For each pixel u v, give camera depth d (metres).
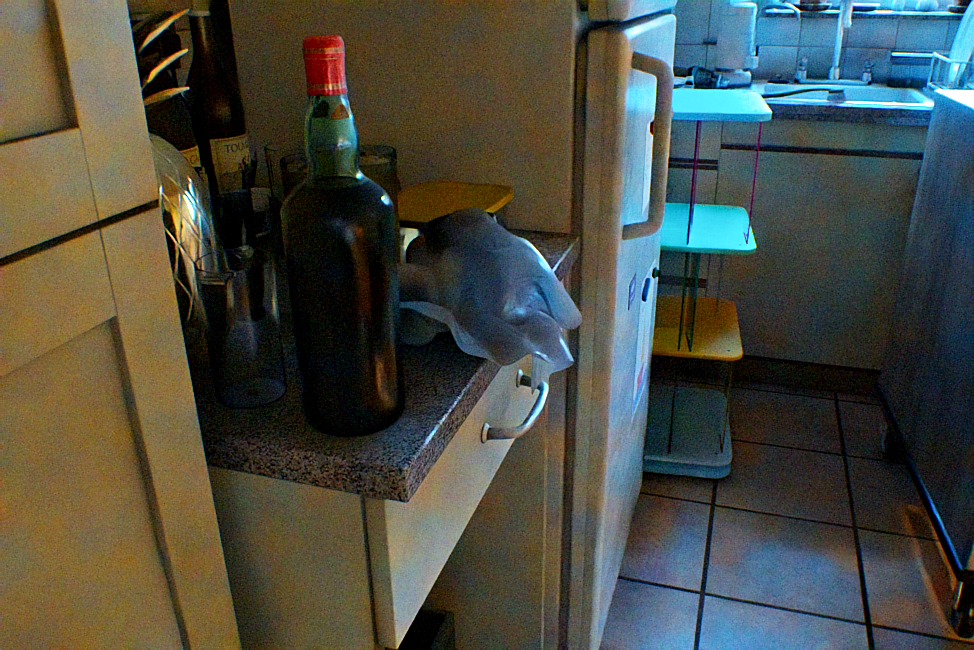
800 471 2.153
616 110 1.059
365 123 1.176
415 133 1.158
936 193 1.867
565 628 1.450
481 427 0.815
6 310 0.413
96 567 0.507
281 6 1.145
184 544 0.579
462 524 0.789
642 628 1.640
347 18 1.122
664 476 2.143
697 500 2.042
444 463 0.716
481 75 1.096
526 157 1.121
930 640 1.589
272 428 0.626
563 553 1.385
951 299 1.721
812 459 2.205
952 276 1.725
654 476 2.144
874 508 1.995
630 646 1.596
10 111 0.410
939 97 1.882
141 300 0.510
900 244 2.280
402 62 1.123
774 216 2.359
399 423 0.631
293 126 1.213
